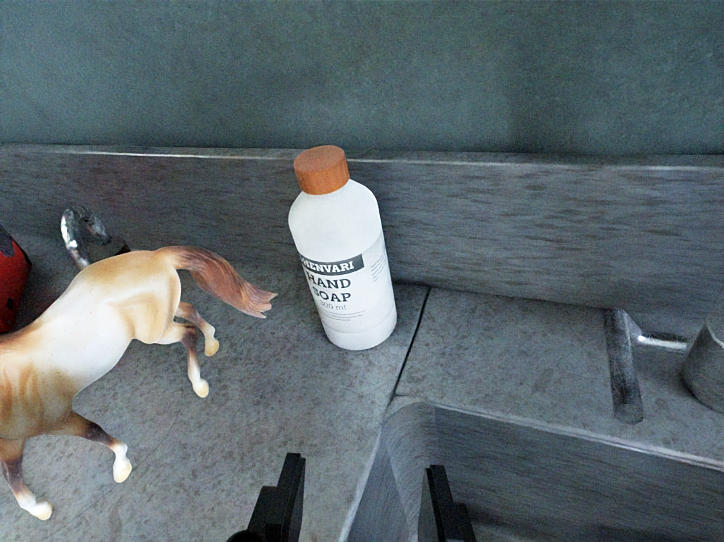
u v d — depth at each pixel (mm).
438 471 170
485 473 359
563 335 335
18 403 240
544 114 286
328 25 296
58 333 256
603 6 240
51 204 516
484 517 417
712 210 270
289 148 373
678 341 276
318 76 322
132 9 338
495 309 364
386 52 294
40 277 512
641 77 256
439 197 329
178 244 482
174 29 337
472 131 310
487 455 338
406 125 324
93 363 264
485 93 290
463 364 332
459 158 309
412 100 310
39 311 467
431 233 354
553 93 276
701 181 261
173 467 313
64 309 262
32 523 303
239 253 456
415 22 276
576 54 259
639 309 334
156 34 345
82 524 296
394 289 401
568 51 259
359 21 287
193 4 319
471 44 274
